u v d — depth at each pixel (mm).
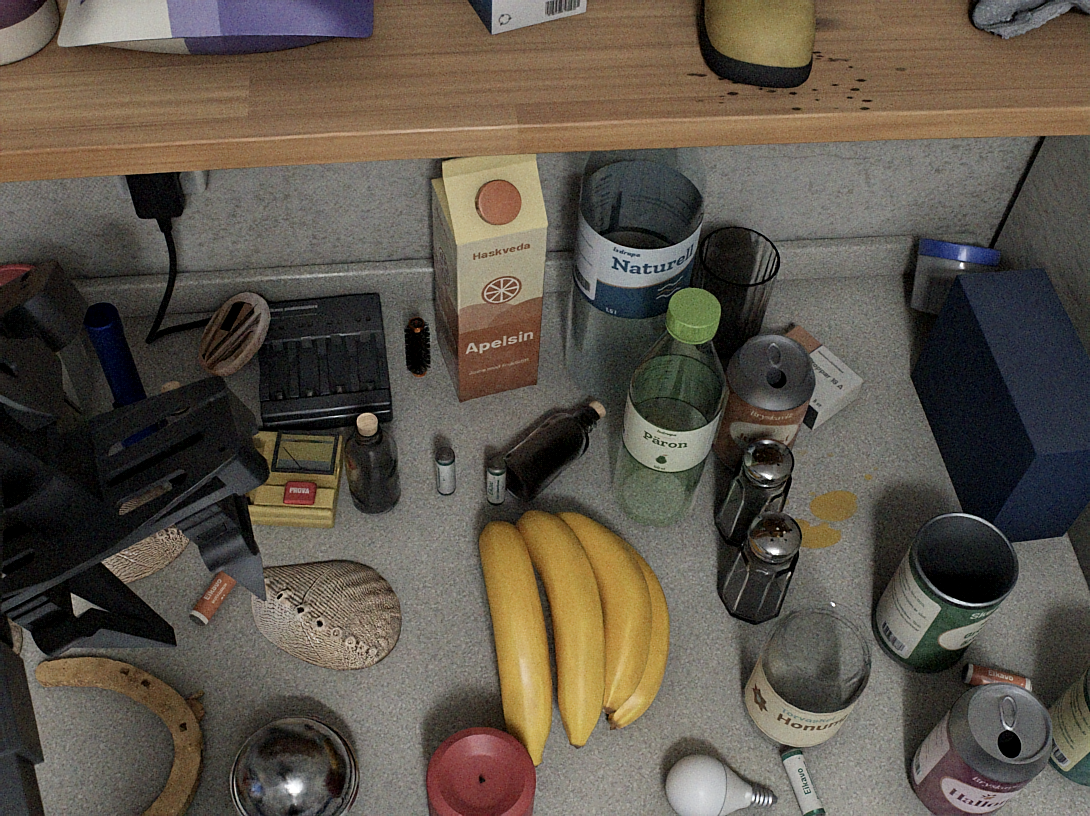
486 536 860
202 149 661
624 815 827
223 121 666
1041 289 945
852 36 732
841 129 699
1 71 685
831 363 1027
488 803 750
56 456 450
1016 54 730
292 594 886
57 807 811
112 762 832
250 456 477
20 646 875
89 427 499
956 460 981
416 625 902
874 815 833
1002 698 764
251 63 695
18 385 423
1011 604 931
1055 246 998
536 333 977
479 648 894
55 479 454
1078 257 964
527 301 942
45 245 998
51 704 853
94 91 677
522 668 807
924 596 827
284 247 1033
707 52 697
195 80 685
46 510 465
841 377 1019
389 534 946
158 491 941
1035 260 1033
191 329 1054
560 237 1060
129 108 670
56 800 814
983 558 866
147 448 484
